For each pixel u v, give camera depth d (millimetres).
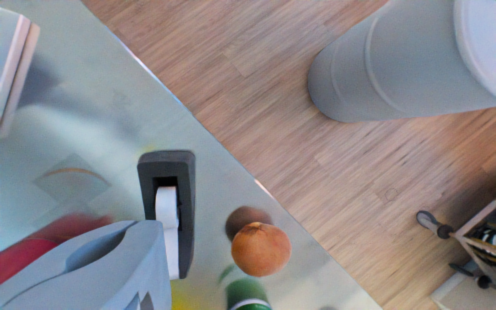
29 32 261
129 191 299
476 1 499
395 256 1437
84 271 125
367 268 1412
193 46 1094
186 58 1095
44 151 277
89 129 283
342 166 1302
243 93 1160
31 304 104
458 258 1526
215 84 1132
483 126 1436
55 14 263
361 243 1383
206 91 1128
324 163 1281
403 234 1428
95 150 287
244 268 272
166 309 165
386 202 1380
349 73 856
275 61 1169
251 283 344
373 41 726
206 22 1091
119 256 137
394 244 1425
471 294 1403
